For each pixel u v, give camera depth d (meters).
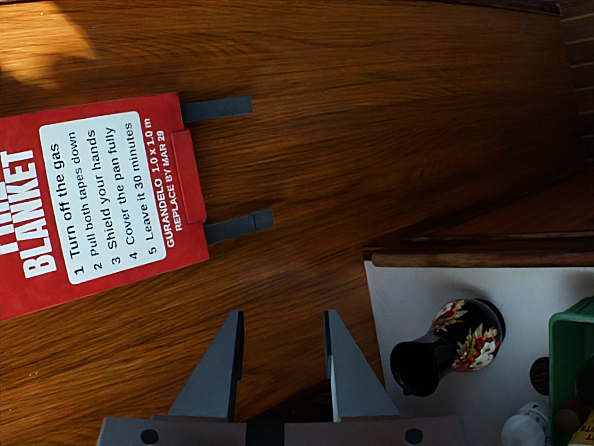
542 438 0.712
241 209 0.803
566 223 0.846
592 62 1.470
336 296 0.906
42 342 0.614
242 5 0.818
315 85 0.900
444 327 0.743
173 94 0.686
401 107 1.027
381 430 0.199
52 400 0.615
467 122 1.158
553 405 0.653
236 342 0.274
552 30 1.466
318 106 0.902
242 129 0.810
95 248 0.615
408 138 1.035
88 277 0.607
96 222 0.617
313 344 0.872
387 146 0.998
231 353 0.264
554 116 1.425
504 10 1.298
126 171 0.643
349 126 0.942
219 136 0.785
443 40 1.124
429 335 0.732
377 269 0.929
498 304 0.786
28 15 0.616
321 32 0.914
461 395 0.858
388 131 1.002
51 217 0.584
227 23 0.800
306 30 0.894
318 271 0.885
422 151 1.058
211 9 0.784
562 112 1.460
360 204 0.949
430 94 1.084
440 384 0.883
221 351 0.265
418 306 0.886
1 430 0.569
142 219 0.653
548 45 1.438
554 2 1.506
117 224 0.633
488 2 1.233
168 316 0.723
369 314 0.951
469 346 0.731
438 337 0.723
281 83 0.858
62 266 0.589
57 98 0.641
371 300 0.951
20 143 0.564
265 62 0.840
